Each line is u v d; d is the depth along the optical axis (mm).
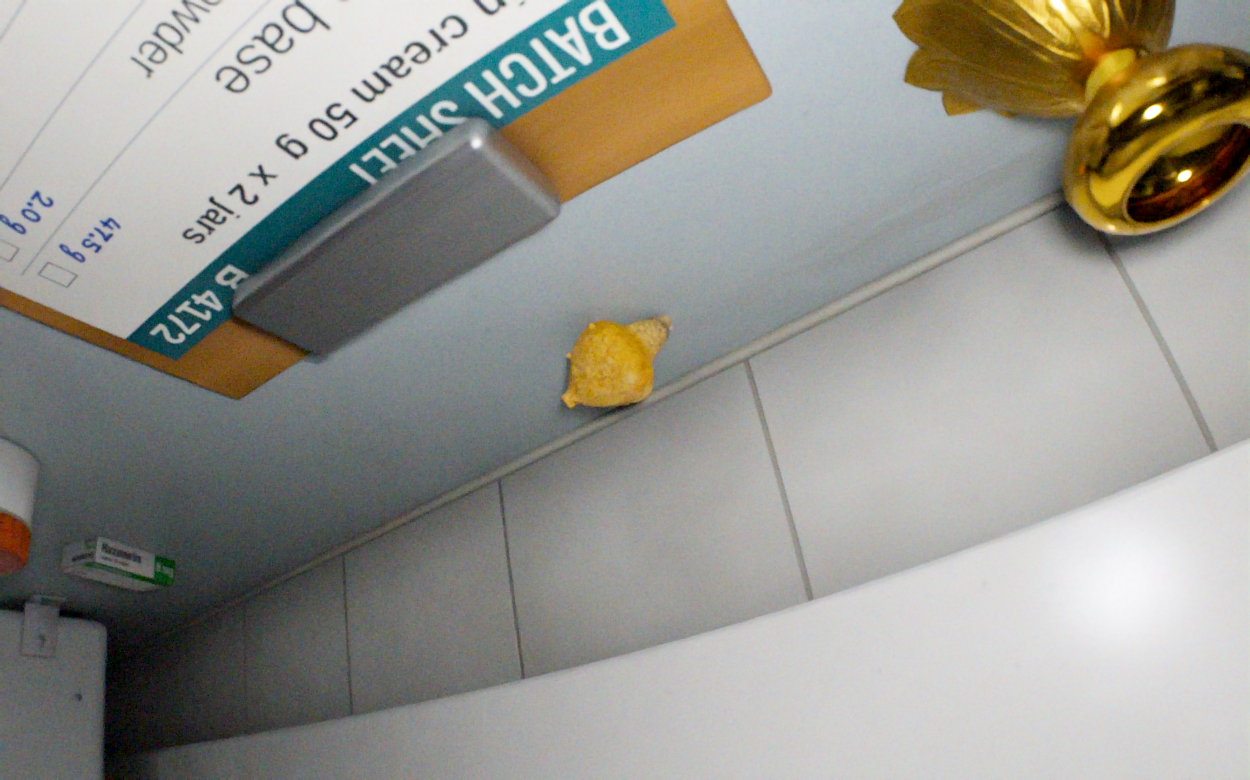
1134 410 205
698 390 314
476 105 162
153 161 153
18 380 224
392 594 404
